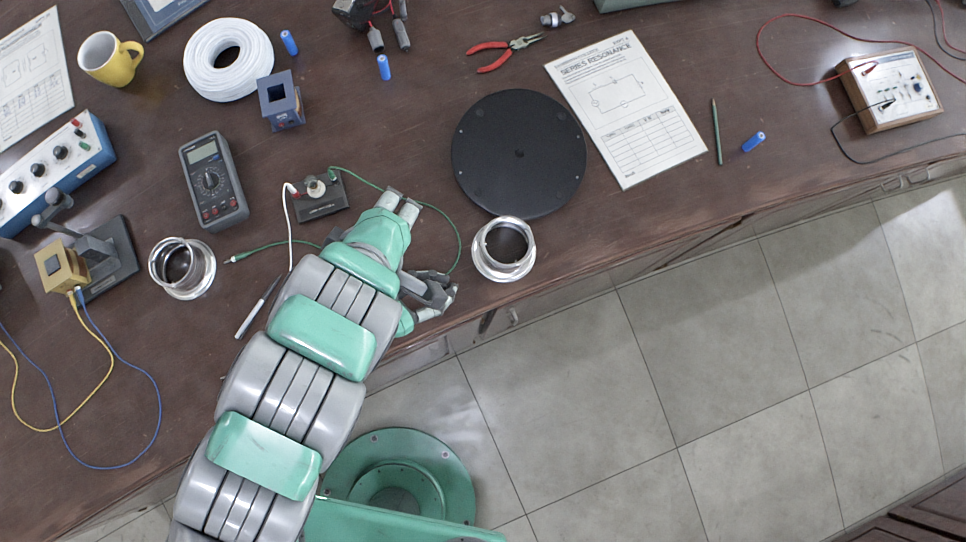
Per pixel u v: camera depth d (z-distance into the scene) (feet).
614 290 6.096
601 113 3.059
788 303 6.211
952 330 6.370
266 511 1.234
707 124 3.102
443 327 3.368
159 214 3.049
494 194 3.110
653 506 6.725
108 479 3.434
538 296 3.952
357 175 3.092
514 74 2.978
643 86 3.019
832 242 6.040
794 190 3.227
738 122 3.102
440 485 6.365
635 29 2.919
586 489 6.629
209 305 3.222
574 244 3.272
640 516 6.745
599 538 6.780
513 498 6.605
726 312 6.210
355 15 2.643
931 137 3.128
